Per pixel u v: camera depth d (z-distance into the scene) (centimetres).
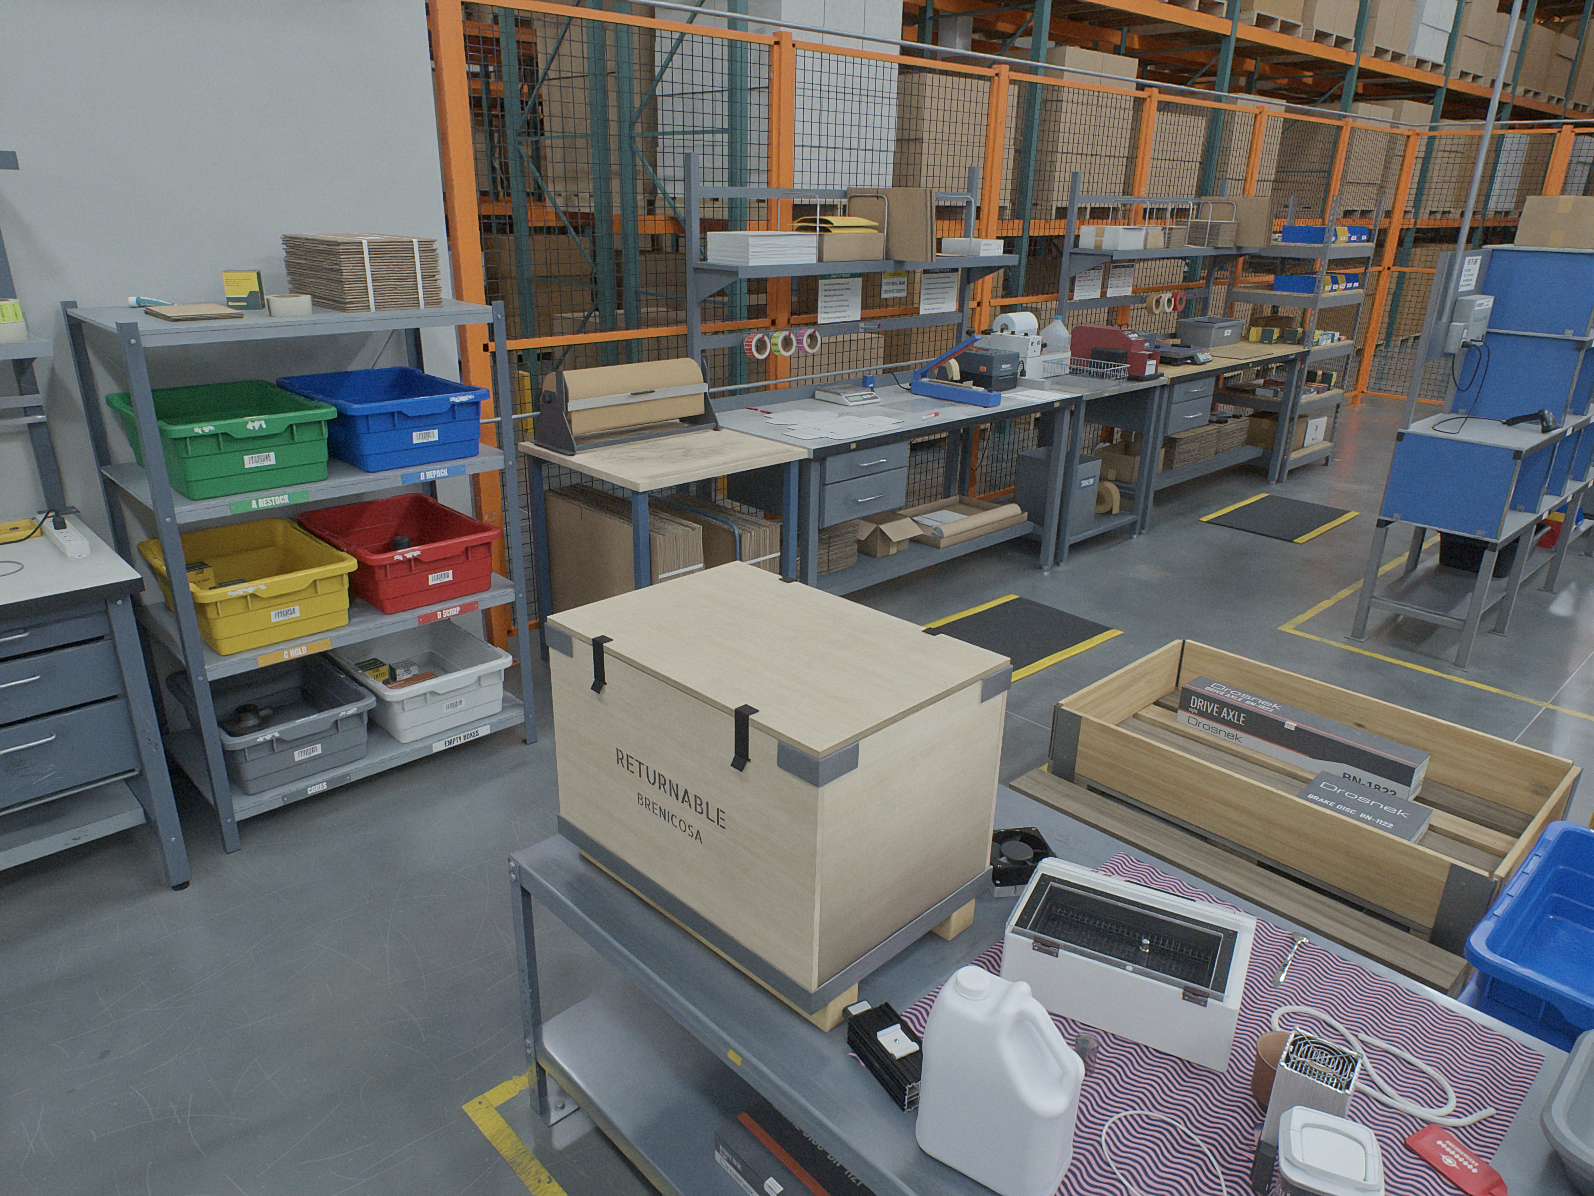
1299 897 269.3
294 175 323.8
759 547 399.5
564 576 404.2
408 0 332.5
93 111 285.8
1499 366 453.1
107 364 303.8
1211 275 716.7
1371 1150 116.9
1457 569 496.8
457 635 375.3
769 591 193.0
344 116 328.9
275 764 308.0
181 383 318.1
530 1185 203.7
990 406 475.0
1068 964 159.1
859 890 154.0
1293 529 618.5
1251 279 787.3
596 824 185.2
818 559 456.7
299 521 344.6
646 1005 221.4
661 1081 202.6
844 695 153.7
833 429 425.1
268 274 326.4
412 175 347.9
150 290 306.1
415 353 361.6
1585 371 465.9
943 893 172.3
